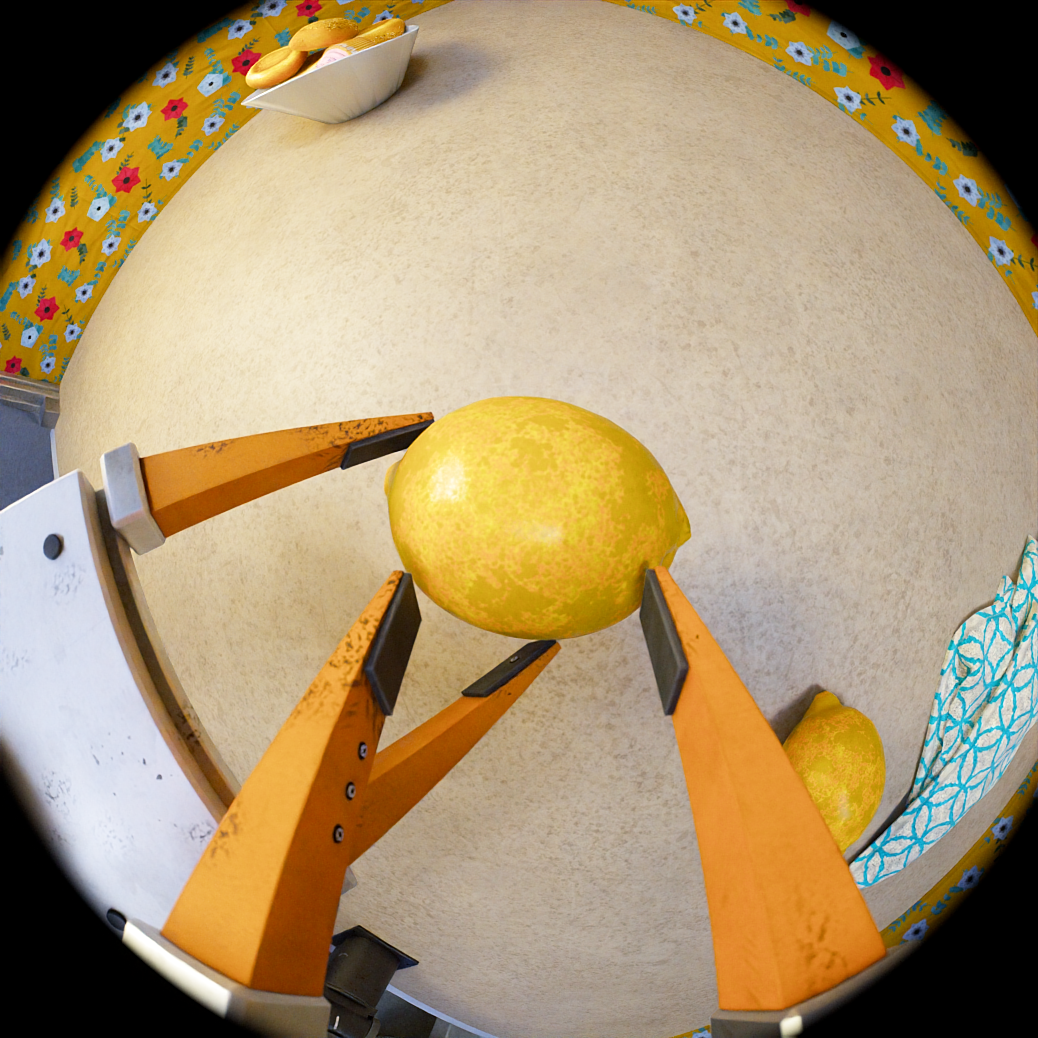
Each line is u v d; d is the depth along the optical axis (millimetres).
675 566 227
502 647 241
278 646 265
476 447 108
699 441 227
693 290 228
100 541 65
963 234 177
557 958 228
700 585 225
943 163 137
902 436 203
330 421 261
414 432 136
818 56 146
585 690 233
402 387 254
